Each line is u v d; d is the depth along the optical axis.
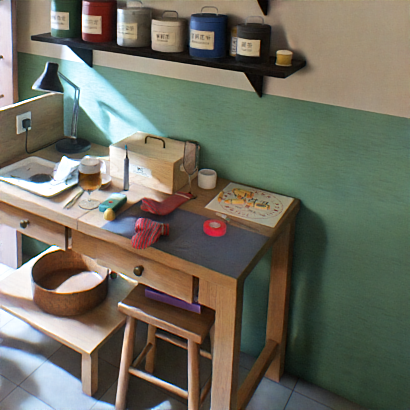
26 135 2.447
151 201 1.962
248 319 2.288
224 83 2.194
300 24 1.988
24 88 2.847
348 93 1.928
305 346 2.160
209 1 2.180
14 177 2.222
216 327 1.676
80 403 2.052
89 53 2.535
